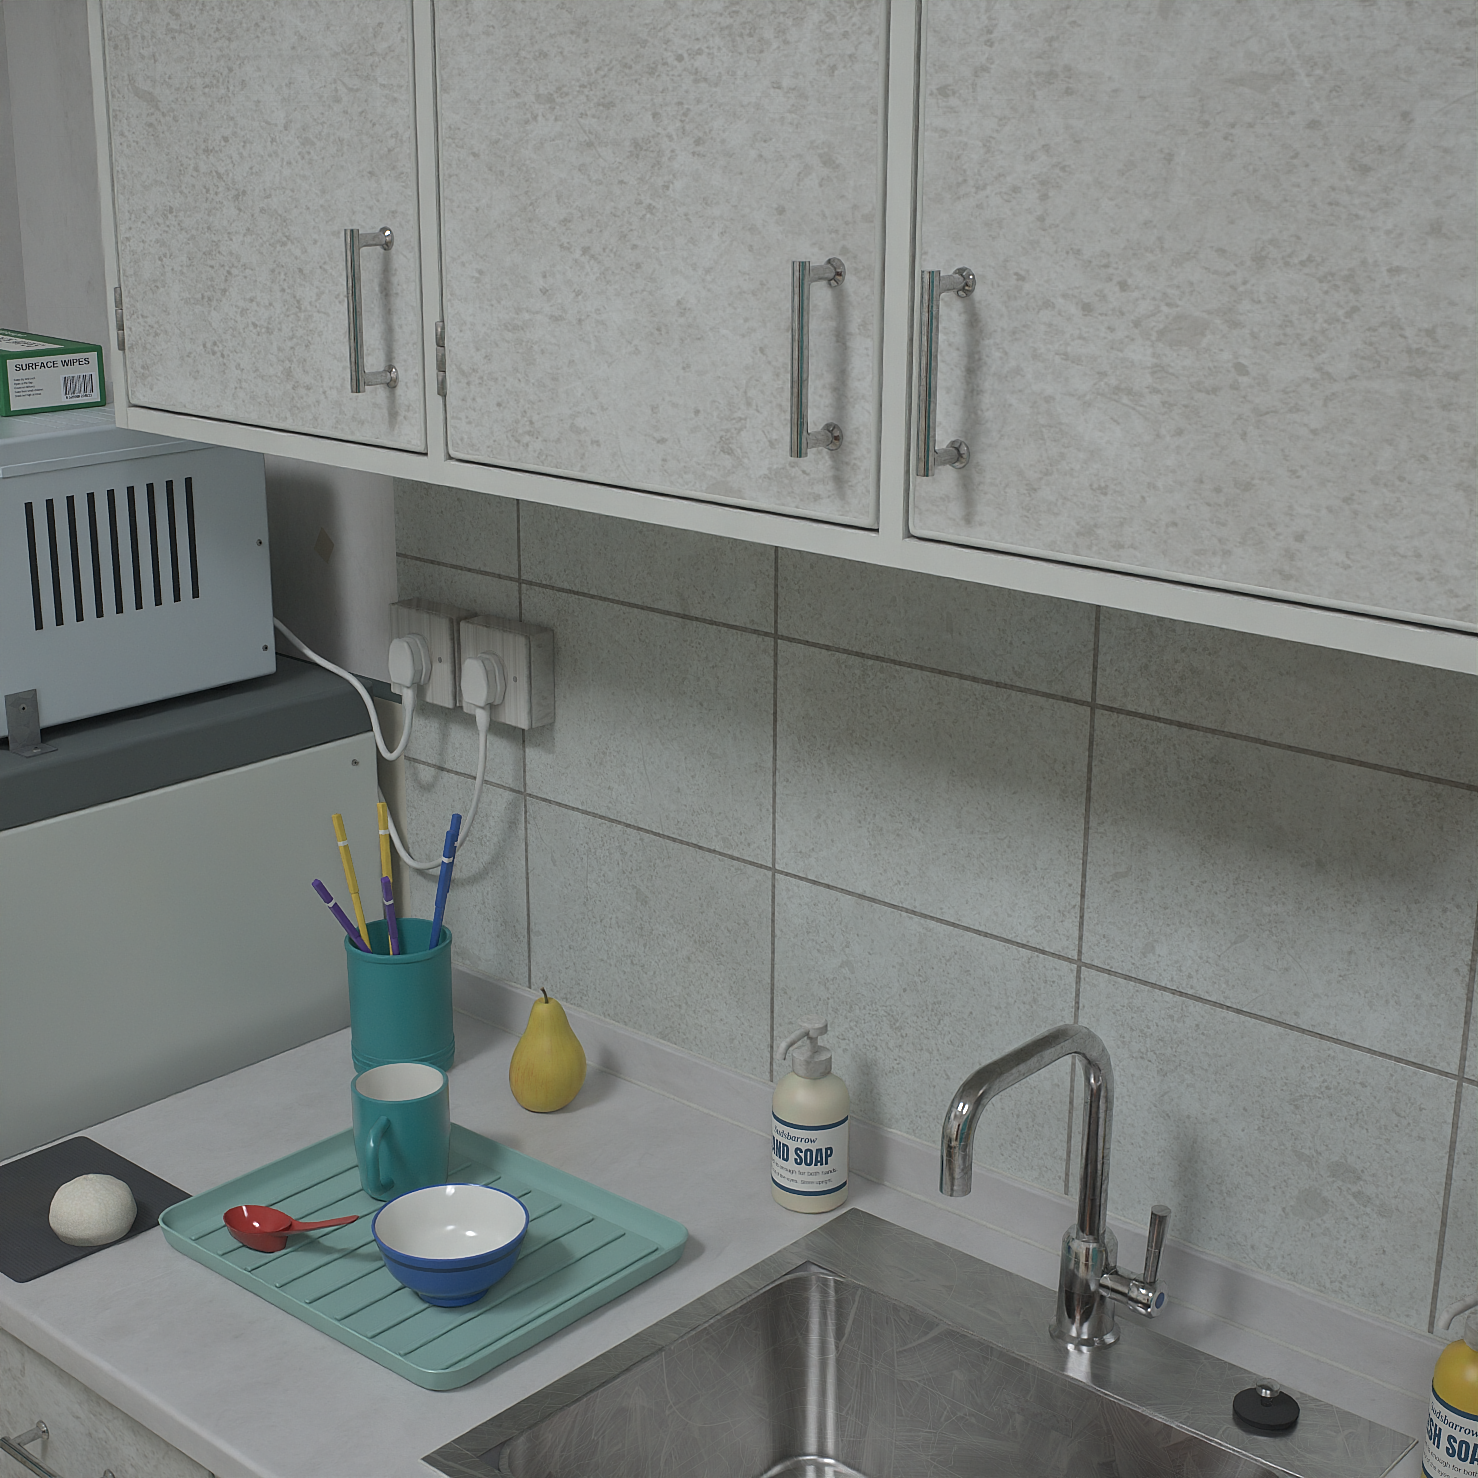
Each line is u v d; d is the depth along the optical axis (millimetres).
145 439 1898
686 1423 1598
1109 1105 1522
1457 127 988
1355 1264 1527
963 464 1210
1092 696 1572
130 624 1923
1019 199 1151
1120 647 1548
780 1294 1655
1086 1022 1639
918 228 1197
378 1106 1718
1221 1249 1601
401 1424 1472
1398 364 1032
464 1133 1844
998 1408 1578
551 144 1369
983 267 1176
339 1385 1516
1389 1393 1510
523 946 2059
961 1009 1718
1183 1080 1591
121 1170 1805
